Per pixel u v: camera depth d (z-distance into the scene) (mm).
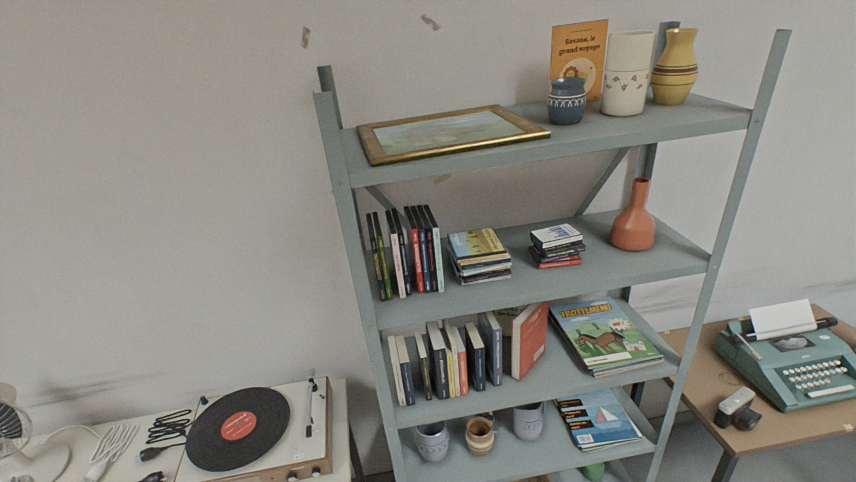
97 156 1136
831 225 1637
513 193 1371
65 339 1392
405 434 1649
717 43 1231
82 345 1412
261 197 1256
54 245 1236
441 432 1470
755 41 1244
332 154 840
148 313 1390
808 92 1349
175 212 1240
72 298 1325
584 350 1363
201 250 1310
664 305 1715
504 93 1212
